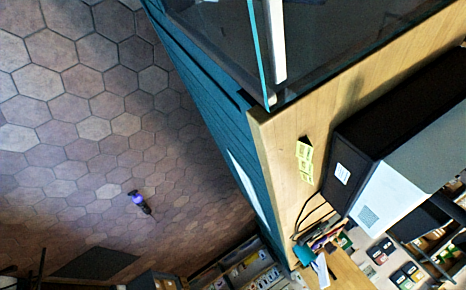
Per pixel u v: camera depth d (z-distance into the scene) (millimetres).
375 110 435
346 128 427
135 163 1478
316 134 415
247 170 881
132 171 1511
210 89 601
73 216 1502
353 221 793
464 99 417
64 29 856
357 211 580
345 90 363
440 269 2807
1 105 909
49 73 922
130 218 1835
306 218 848
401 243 3325
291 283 3408
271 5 209
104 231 1773
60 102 1013
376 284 3165
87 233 1686
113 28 933
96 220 1643
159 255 2559
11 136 1001
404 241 545
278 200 546
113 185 1505
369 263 3323
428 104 415
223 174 2123
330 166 531
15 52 827
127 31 966
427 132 397
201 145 1696
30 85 915
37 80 916
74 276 1961
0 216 1229
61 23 840
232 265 3748
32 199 1261
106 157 1332
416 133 393
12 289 1540
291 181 507
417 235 487
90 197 1470
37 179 1198
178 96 1313
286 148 389
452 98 411
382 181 419
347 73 333
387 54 358
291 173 475
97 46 946
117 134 1271
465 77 430
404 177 362
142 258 2397
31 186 1207
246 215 3134
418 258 3199
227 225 3016
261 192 878
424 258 3068
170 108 1339
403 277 3087
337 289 1811
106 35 936
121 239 1965
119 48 993
